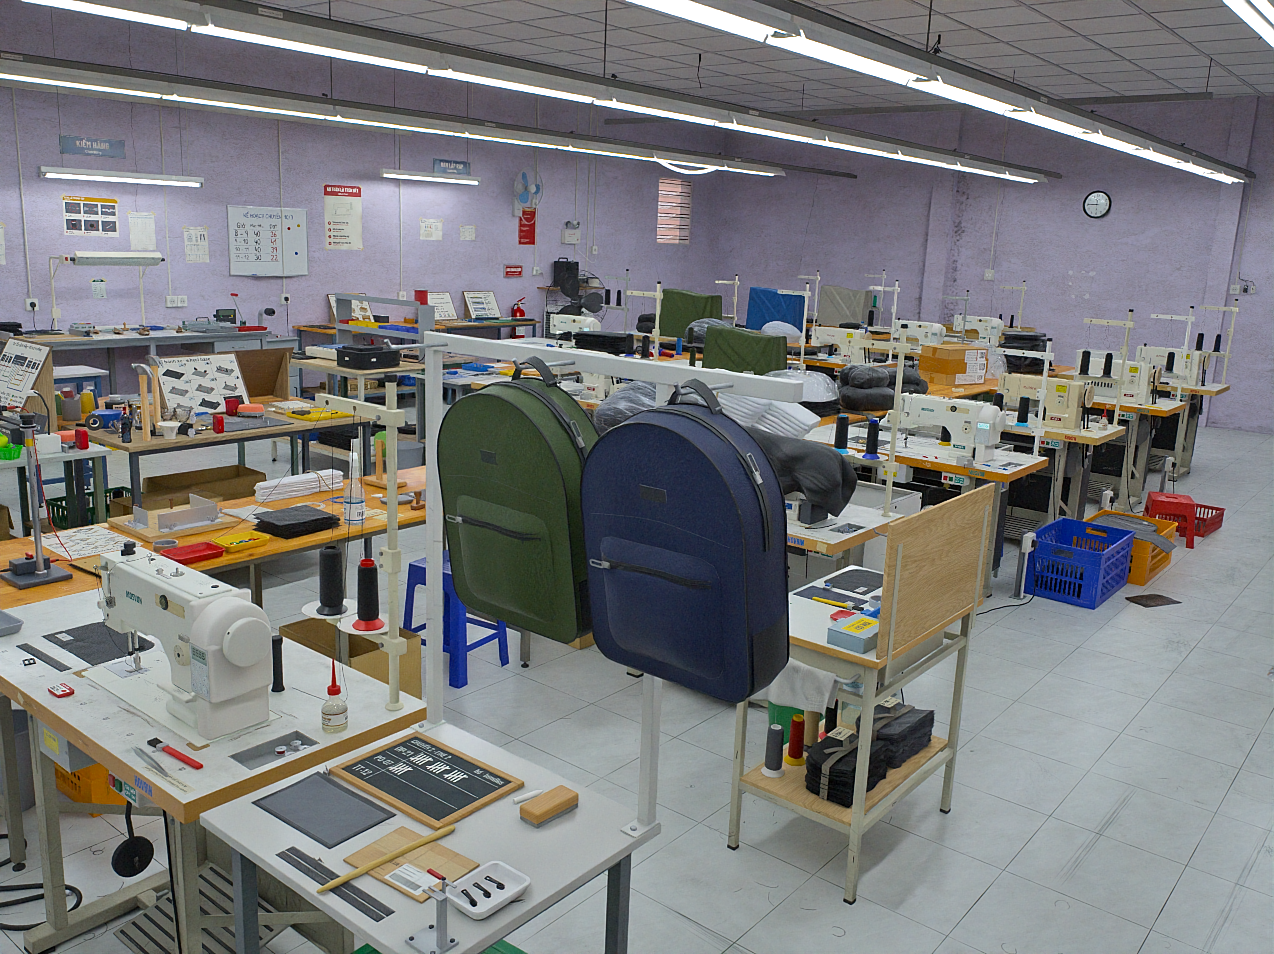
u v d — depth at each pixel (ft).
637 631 5.057
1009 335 28.894
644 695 5.865
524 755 11.929
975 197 41.089
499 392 5.408
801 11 12.806
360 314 33.732
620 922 6.109
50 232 26.626
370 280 34.315
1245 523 23.750
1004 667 15.005
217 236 30.046
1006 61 30.225
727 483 4.568
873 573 11.234
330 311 33.276
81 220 27.146
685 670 5.074
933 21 25.256
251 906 6.083
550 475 5.263
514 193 37.640
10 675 7.624
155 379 15.854
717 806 11.027
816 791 9.766
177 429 15.961
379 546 19.432
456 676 13.572
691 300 34.393
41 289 26.687
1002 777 11.878
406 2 25.565
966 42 27.671
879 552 14.045
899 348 12.643
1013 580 18.969
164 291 29.131
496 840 5.818
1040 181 36.750
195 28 13.795
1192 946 9.100
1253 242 35.443
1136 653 15.737
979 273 41.420
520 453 5.330
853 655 9.006
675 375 5.403
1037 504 22.039
